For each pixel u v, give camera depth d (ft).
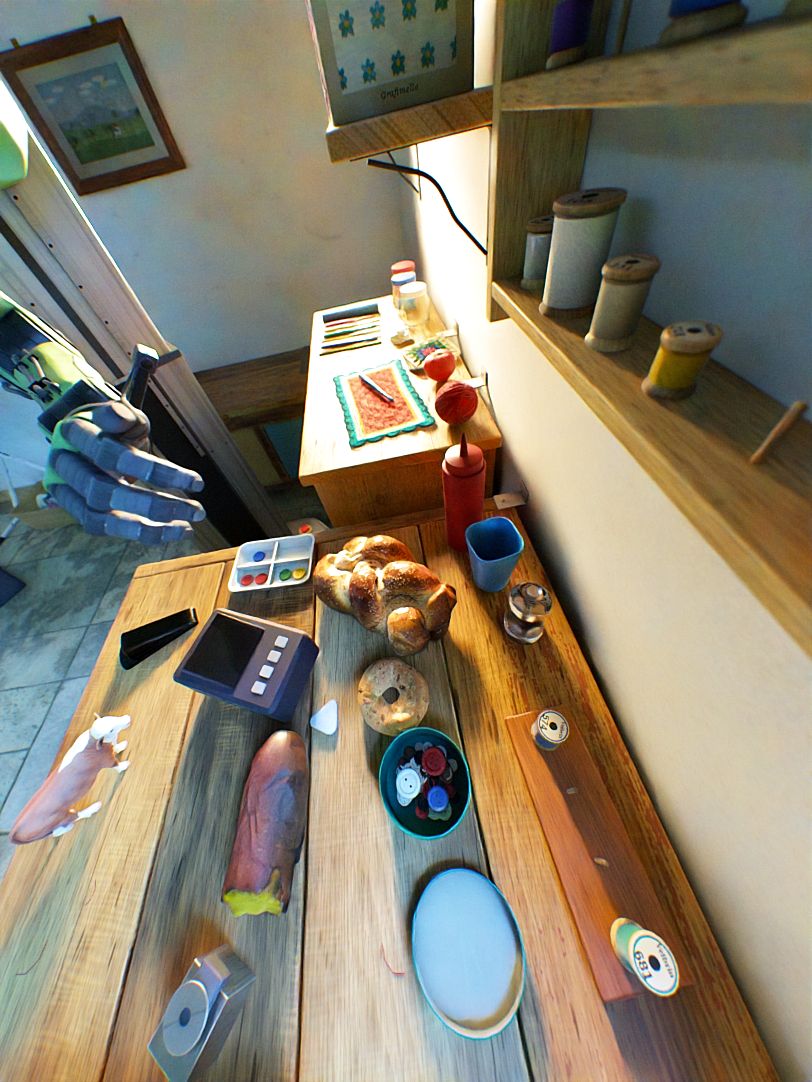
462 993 0.944
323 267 5.115
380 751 1.334
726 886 0.957
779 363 0.588
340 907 1.090
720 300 0.667
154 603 1.967
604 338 0.759
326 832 1.210
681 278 0.740
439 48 1.139
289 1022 0.967
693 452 0.553
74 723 1.606
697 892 1.092
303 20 3.559
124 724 1.367
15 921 1.200
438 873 1.101
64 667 4.721
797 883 0.741
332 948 1.039
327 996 0.984
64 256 2.003
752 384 0.630
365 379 2.530
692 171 0.673
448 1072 0.876
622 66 0.488
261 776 1.178
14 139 1.376
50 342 1.566
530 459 1.791
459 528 1.685
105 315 2.234
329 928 1.066
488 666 1.462
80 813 1.321
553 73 0.642
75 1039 1.012
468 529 1.523
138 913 1.164
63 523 6.651
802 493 0.476
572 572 1.550
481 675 1.445
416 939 1.018
